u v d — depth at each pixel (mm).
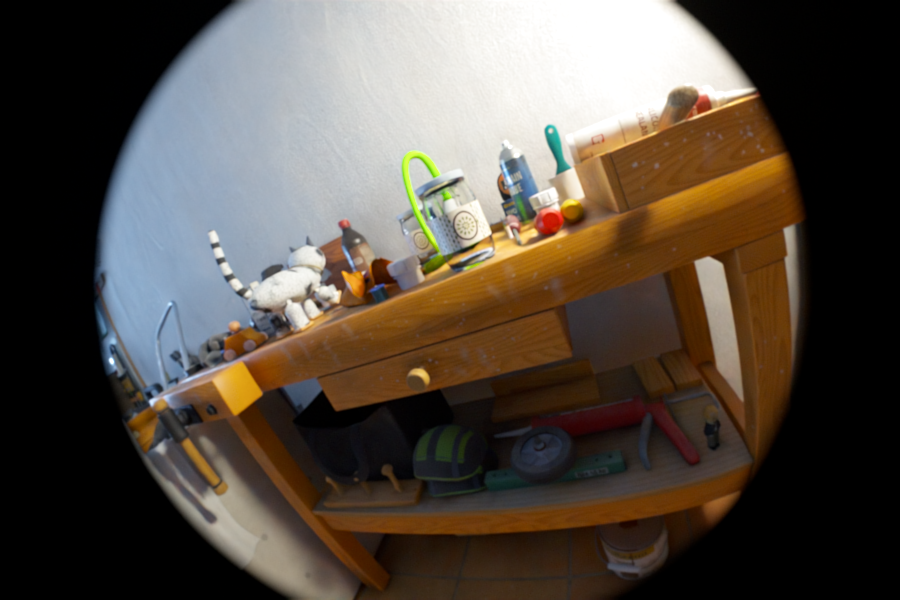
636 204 341
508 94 769
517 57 733
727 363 827
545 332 417
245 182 1062
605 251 363
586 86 713
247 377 575
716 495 447
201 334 1416
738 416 508
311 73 875
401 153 888
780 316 329
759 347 348
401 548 970
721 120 288
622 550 570
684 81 651
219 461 748
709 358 678
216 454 751
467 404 945
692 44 614
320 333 520
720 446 463
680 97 270
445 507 615
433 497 653
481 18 723
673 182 323
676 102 273
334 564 834
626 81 687
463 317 440
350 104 878
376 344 496
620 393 707
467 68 771
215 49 925
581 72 705
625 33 651
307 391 1322
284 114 940
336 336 513
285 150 979
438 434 658
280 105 932
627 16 635
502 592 710
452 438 639
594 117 731
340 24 810
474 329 442
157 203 1232
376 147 901
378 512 669
